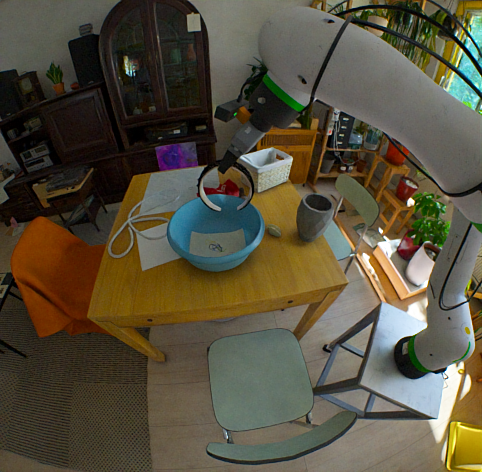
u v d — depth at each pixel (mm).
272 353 765
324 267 696
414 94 142
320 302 753
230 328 1288
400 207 1529
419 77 134
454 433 634
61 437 729
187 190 1012
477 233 306
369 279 1504
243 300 620
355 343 1177
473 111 127
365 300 1383
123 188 2125
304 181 2305
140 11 992
